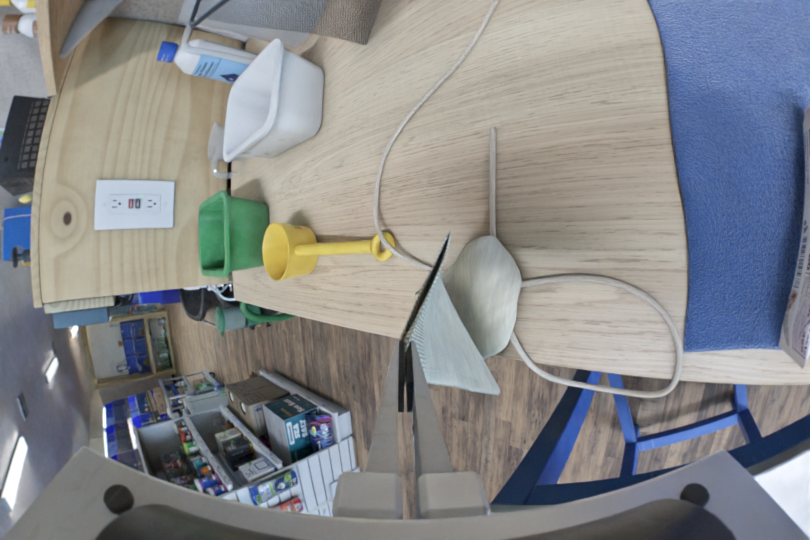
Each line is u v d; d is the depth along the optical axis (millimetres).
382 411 82
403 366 112
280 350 2340
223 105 521
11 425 923
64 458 2040
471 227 240
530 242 212
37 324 2367
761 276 116
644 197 162
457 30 227
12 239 850
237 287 550
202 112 489
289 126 315
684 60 125
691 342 145
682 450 763
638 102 154
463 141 237
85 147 317
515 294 198
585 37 166
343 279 340
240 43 520
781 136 93
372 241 293
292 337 2190
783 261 105
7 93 212
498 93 214
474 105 227
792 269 100
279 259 383
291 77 300
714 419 621
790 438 108
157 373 6176
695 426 655
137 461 3045
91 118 314
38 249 265
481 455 1280
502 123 215
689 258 145
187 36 423
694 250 143
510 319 206
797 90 73
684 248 149
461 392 1325
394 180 284
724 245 131
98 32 262
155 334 6581
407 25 259
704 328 141
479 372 183
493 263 206
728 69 107
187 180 486
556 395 1064
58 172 282
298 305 406
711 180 132
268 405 1784
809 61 55
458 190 244
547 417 1087
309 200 372
